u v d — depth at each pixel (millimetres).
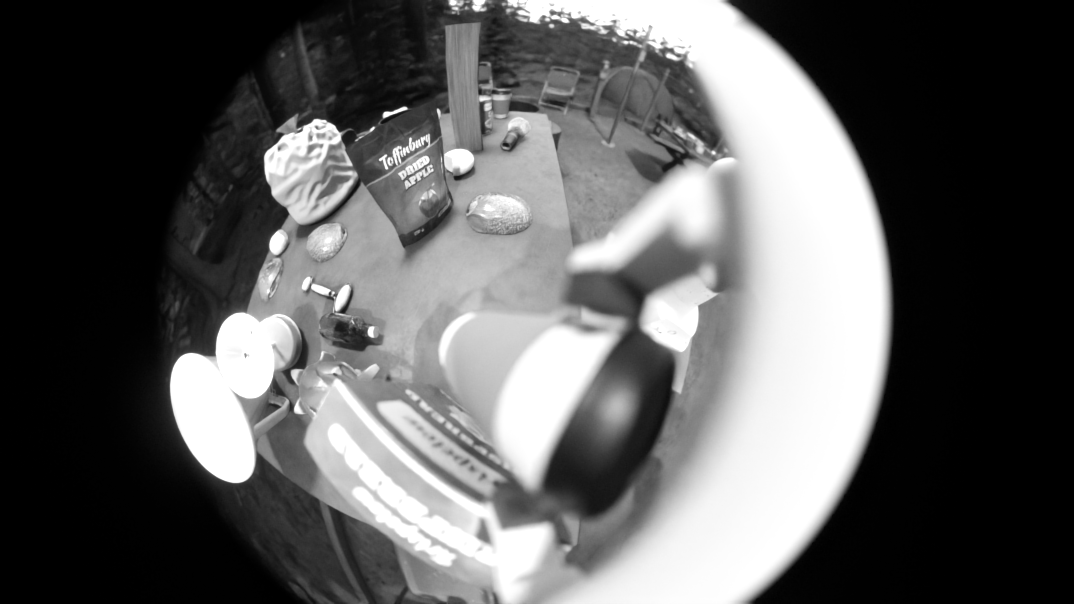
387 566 510
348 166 299
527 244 317
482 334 80
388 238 305
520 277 295
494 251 307
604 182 1871
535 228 330
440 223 321
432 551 50
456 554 51
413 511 59
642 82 2834
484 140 436
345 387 75
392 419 86
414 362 242
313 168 204
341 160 276
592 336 53
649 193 1923
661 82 1672
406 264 289
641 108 3253
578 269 51
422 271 287
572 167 1914
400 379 232
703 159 1185
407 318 261
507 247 312
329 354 194
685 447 1027
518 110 1925
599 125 2614
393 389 122
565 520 182
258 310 225
